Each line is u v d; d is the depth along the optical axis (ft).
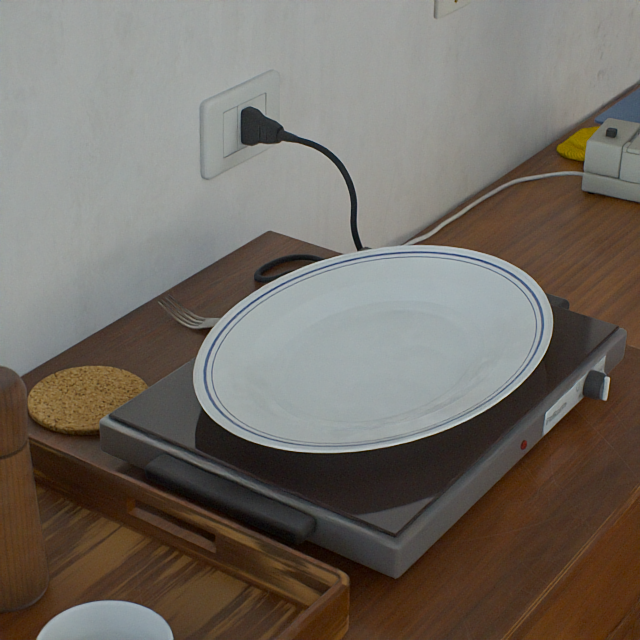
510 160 6.524
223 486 3.527
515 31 6.194
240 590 3.366
